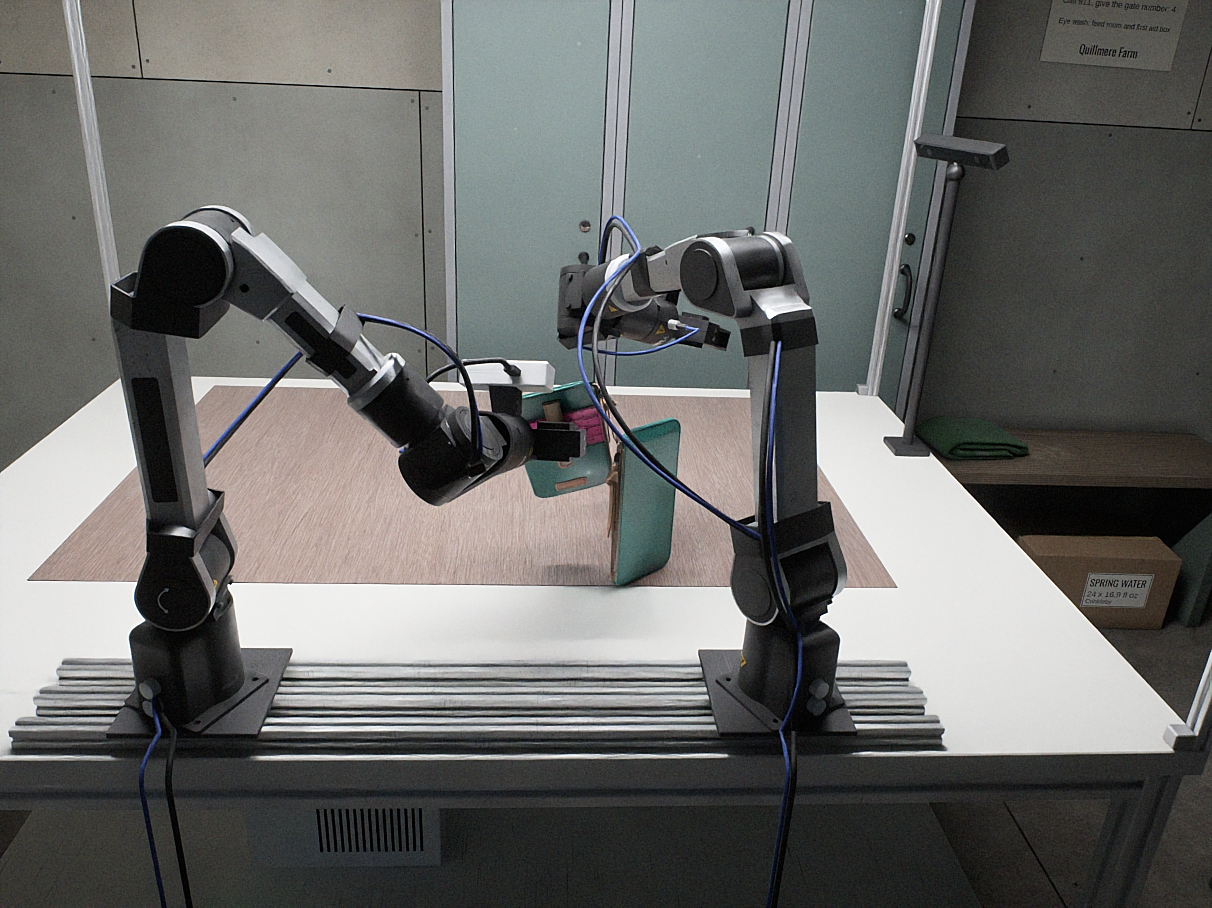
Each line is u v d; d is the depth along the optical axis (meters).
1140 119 2.237
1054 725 0.926
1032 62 2.174
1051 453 2.362
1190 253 2.371
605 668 0.944
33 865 1.317
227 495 1.294
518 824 1.435
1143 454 2.386
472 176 1.768
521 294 1.859
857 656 1.018
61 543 1.156
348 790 0.873
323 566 1.134
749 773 0.872
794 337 0.796
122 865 1.326
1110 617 2.434
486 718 0.865
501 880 1.337
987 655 1.031
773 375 0.801
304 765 0.836
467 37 1.675
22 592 1.053
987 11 2.126
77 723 0.833
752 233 1.834
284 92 2.112
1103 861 0.995
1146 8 2.139
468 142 1.744
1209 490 2.393
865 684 0.967
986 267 2.356
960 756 0.881
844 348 1.939
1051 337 2.437
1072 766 0.895
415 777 0.849
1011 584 1.176
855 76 1.736
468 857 1.372
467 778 0.853
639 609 1.084
